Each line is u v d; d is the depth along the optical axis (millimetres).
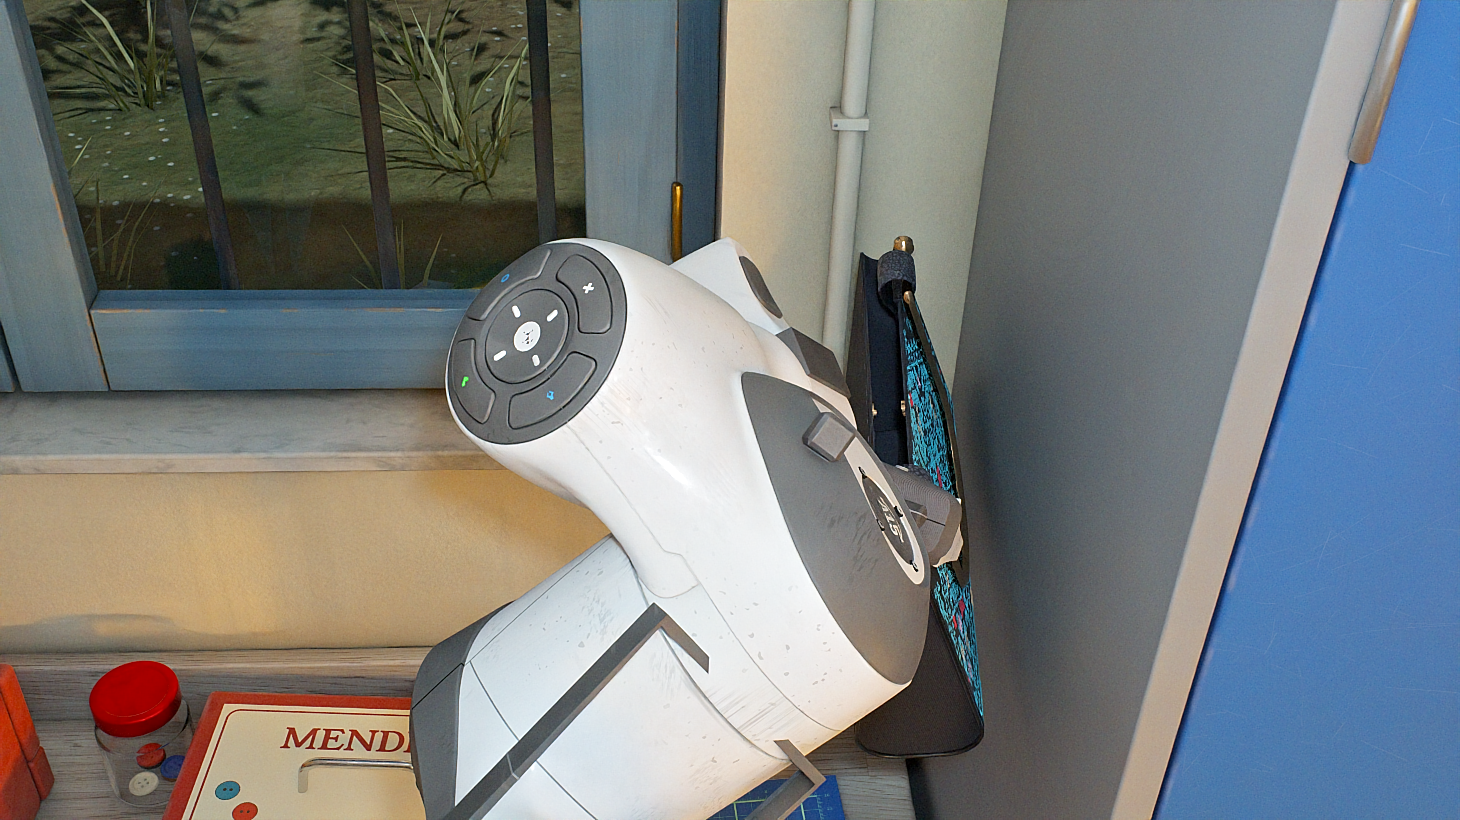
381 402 1138
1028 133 879
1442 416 593
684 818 494
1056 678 828
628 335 465
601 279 475
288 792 1081
